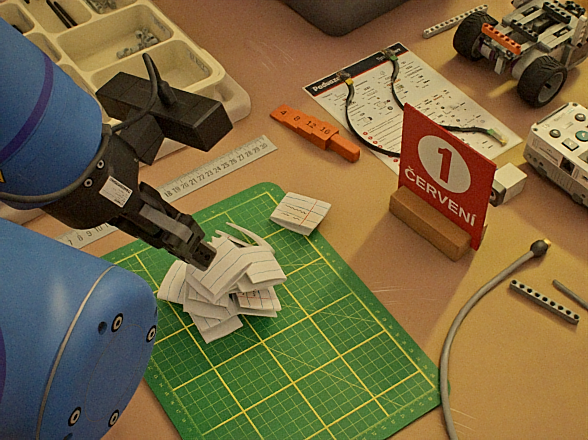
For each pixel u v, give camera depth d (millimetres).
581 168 864
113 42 1023
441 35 1074
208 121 612
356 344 781
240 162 925
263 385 752
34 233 449
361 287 822
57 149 547
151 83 601
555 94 993
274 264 787
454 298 820
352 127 954
